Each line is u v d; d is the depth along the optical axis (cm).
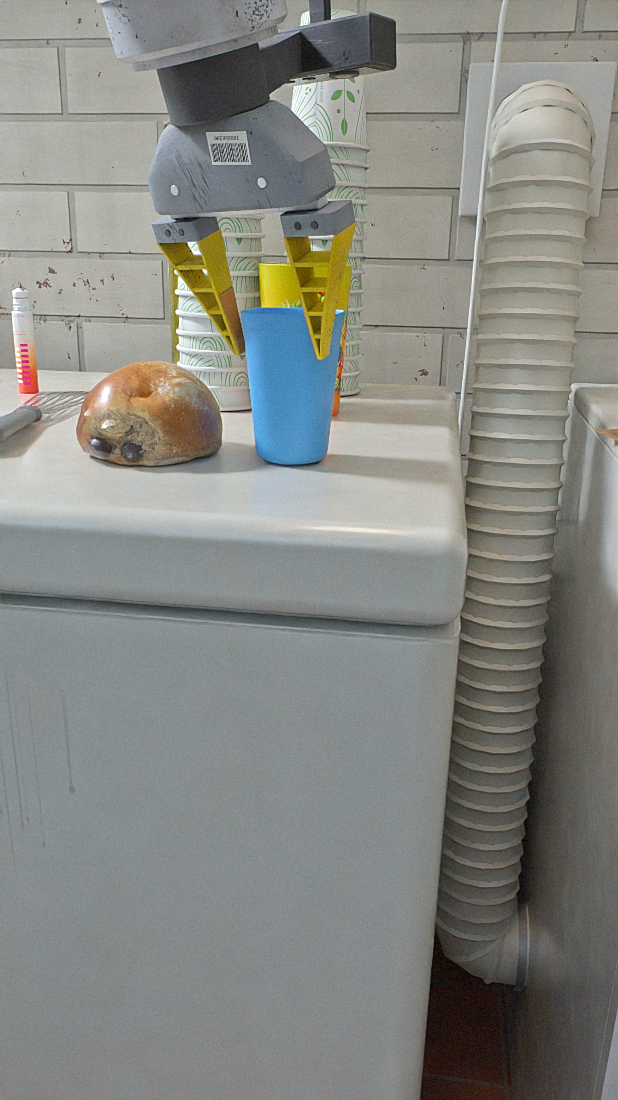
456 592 46.3
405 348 101.5
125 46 43.3
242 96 45.2
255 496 51.2
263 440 57.8
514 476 85.8
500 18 85.0
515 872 99.2
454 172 94.5
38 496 50.4
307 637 48.6
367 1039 57.9
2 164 101.4
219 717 51.2
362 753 50.6
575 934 74.1
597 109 89.4
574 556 87.2
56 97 98.1
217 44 42.6
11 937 59.7
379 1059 58.3
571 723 82.7
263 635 49.0
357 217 80.6
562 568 94.2
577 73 88.6
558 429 86.1
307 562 46.7
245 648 49.4
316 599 47.3
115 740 52.9
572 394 95.5
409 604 46.6
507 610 89.0
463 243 96.7
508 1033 112.3
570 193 80.6
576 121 80.7
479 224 91.4
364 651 48.4
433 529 46.1
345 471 57.2
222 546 47.1
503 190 82.2
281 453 57.5
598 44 88.5
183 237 53.0
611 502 71.4
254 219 73.0
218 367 75.2
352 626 49.3
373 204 96.8
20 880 57.8
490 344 85.3
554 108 80.5
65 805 55.2
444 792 52.5
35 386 84.0
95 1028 61.4
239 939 56.7
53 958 59.7
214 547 47.2
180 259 55.3
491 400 85.7
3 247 104.7
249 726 51.1
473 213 94.4
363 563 46.2
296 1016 58.1
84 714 52.6
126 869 56.1
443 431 70.3
